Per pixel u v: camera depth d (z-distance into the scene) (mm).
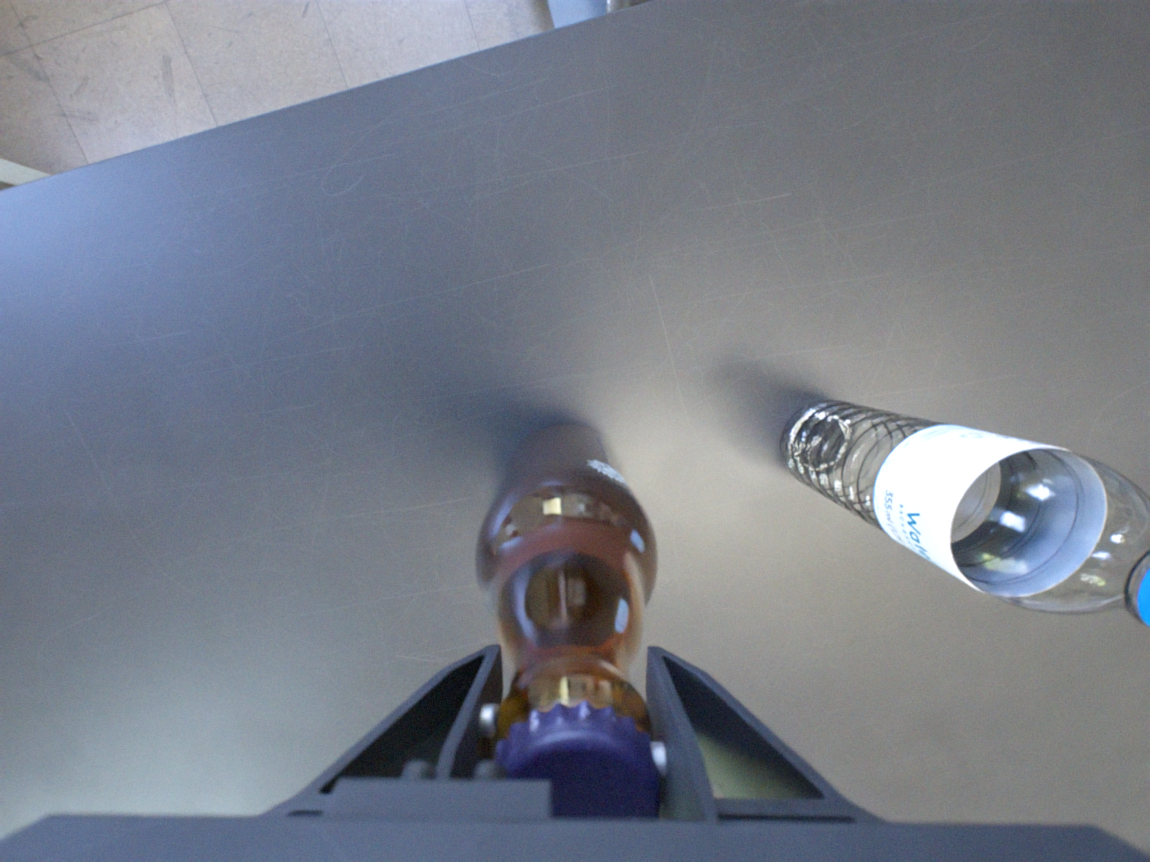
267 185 236
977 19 233
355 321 251
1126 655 314
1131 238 258
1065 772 332
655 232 248
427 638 290
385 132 233
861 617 300
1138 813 342
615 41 229
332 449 264
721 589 292
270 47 944
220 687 292
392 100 230
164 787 305
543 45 228
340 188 237
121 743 297
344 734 302
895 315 261
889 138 243
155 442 259
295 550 275
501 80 230
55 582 273
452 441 266
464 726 74
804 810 69
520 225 244
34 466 259
